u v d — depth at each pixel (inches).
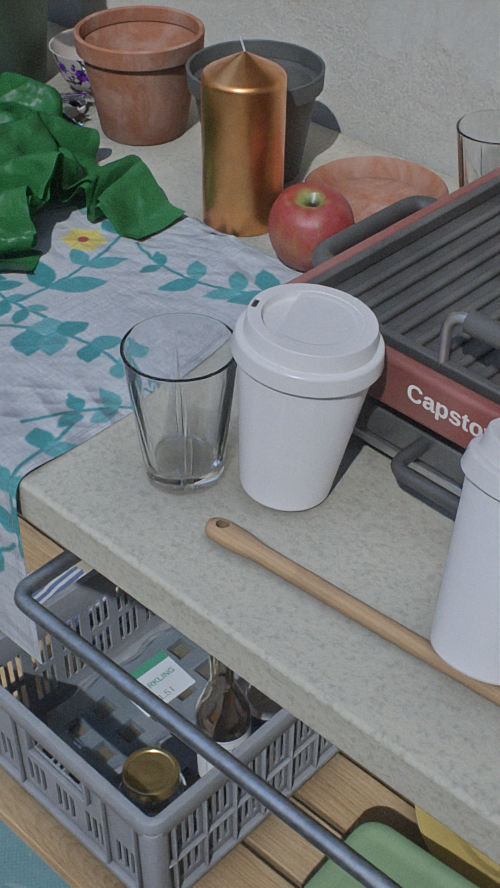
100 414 32.55
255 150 37.97
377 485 30.42
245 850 50.33
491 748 24.24
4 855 58.52
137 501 29.92
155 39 46.07
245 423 28.23
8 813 51.65
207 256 38.96
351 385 26.48
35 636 34.23
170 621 28.37
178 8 49.88
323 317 27.33
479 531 23.50
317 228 36.46
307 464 28.19
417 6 41.63
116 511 29.64
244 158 38.08
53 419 32.38
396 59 43.37
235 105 36.94
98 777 45.26
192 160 44.33
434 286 30.99
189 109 47.80
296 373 26.20
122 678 28.31
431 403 27.93
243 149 37.88
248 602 27.32
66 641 29.29
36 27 47.51
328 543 28.80
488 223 33.89
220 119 37.43
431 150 44.27
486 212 34.02
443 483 29.21
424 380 27.79
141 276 38.00
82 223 40.56
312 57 42.21
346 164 42.67
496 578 23.46
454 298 30.59
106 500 29.95
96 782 45.10
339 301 27.91
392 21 42.67
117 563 28.84
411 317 30.17
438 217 33.33
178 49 42.52
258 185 38.82
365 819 51.51
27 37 47.10
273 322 27.28
